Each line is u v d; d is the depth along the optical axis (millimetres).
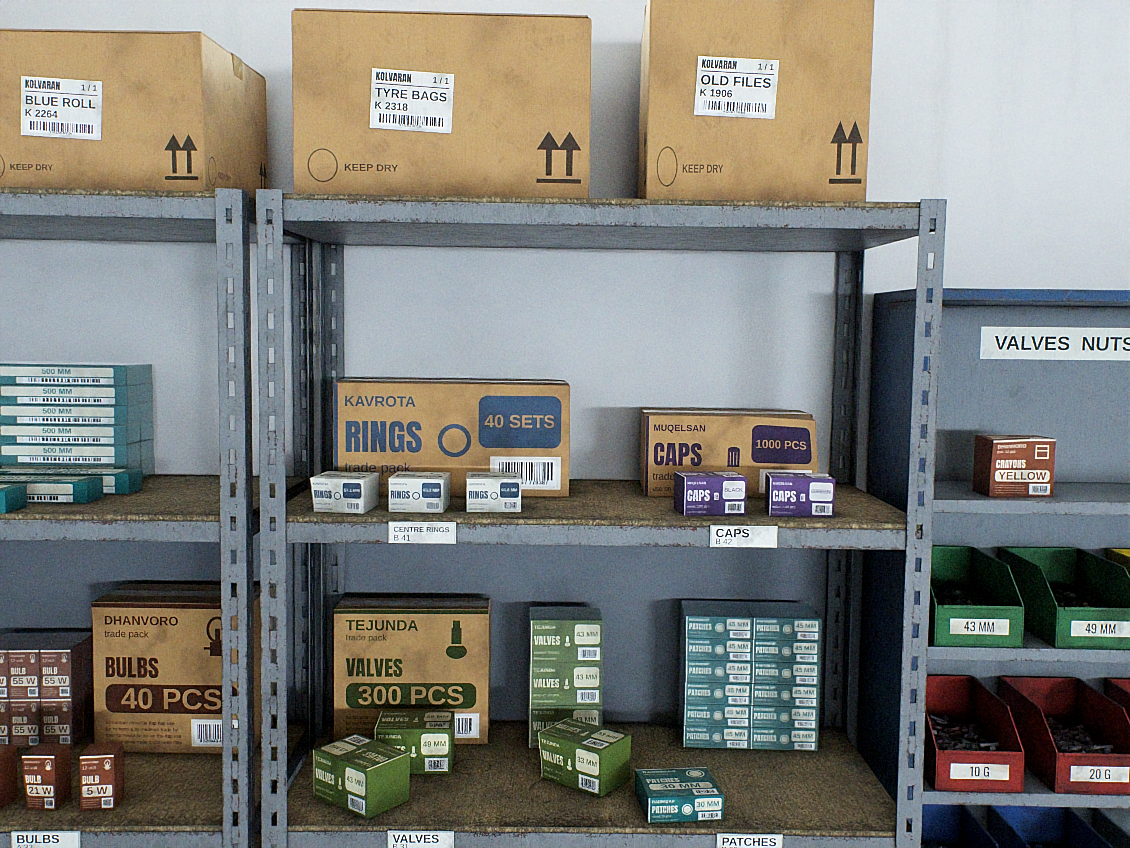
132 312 2043
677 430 1845
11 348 2047
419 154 1611
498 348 2055
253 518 1664
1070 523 2072
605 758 1770
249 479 1627
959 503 1816
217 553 2083
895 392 1902
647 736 2036
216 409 2060
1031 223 2043
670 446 1847
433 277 2042
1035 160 2034
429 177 1616
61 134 1635
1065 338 2041
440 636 1965
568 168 1621
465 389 1814
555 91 1610
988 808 2118
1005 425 2055
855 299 2038
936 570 2066
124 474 1807
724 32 1623
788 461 1844
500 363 2057
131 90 1626
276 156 2021
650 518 1639
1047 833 2112
